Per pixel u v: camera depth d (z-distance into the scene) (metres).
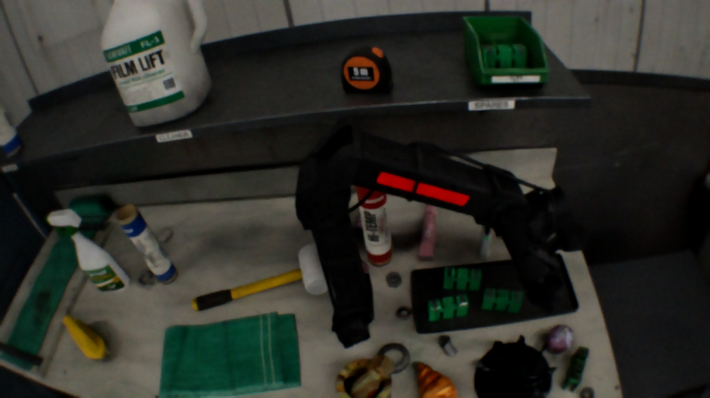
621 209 1.044
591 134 0.887
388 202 1.010
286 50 0.796
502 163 0.961
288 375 0.694
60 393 1.010
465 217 0.927
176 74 0.593
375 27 0.776
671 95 0.760
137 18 0.524
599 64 0.757
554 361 0.617
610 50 0.727
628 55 0.723
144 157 1.072
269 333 0.765
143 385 0.711
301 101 0.611
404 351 0.692
